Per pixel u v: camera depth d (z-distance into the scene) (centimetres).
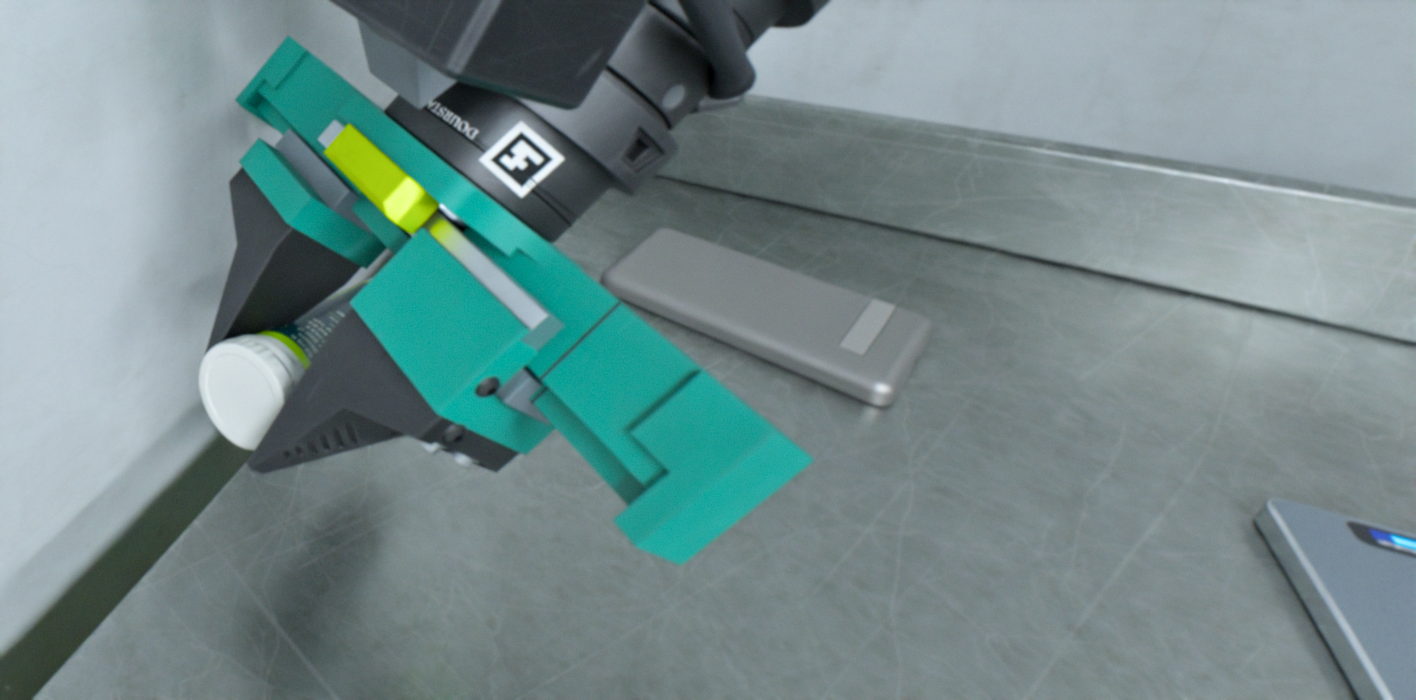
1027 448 26.8
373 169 19.6
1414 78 29.8
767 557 24.4
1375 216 28.2
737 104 18.0
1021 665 20.5
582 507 26.8
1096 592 21.9
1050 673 20.2
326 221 23.2
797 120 41.0
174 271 32.8
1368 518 22.6
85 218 27.7
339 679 22.5
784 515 25.6
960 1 39.3
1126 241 33.6
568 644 22.6
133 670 23.3
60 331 28.0
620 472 14.7
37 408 28.1
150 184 30.1
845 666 21.1
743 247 39.6
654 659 22.0
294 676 22.7
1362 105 31.0
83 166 27.0
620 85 17.3
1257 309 31.4
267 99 28.1
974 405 28.8
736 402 13.3
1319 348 29.0
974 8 39.0
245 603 24.9
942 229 38.2
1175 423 26.8
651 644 22.4
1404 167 30.6
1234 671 19.5
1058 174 34.5
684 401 13.9
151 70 28.6
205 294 35.2
